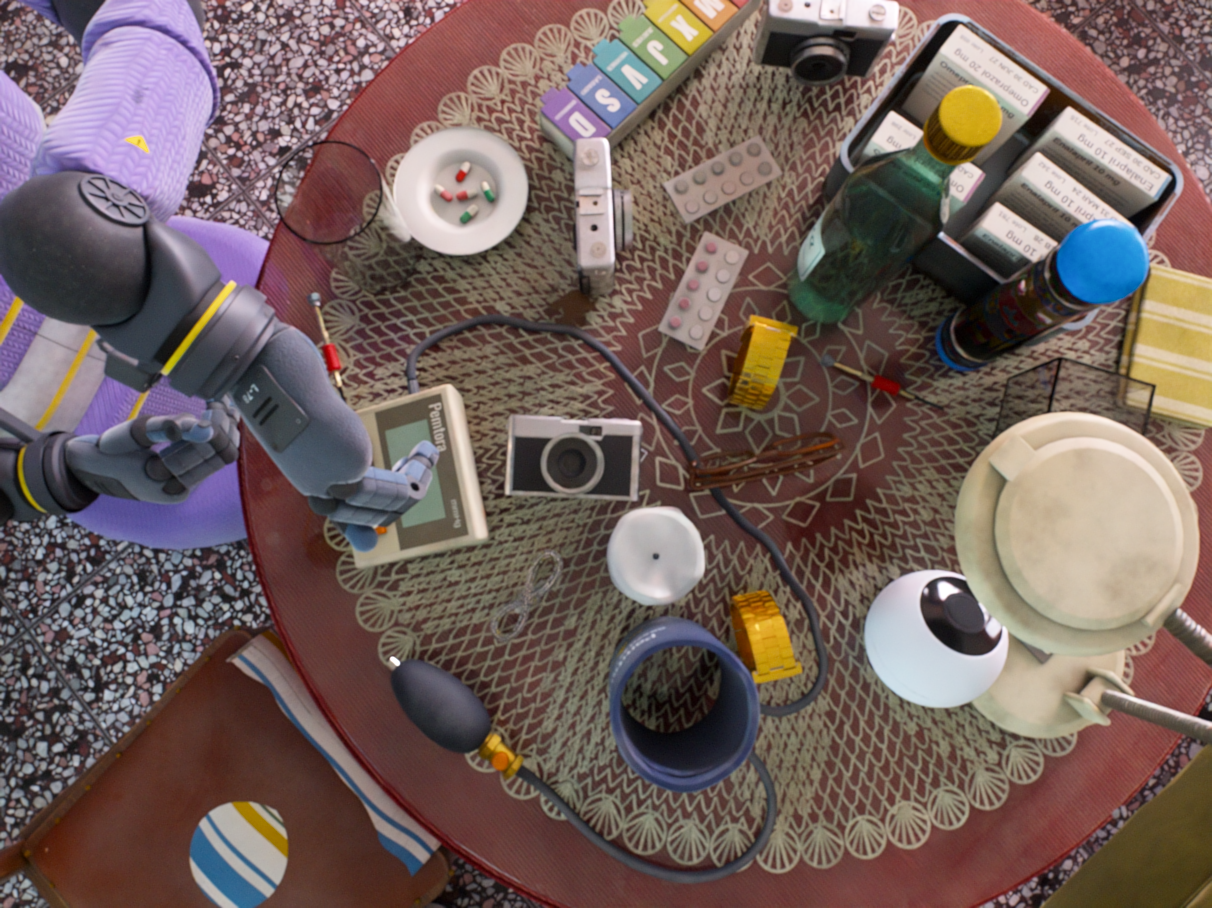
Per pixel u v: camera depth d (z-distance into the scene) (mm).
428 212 652
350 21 1485
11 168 650
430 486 590
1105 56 1488
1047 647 411
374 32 1483
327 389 400
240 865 873
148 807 878
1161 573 404
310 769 889
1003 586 410
